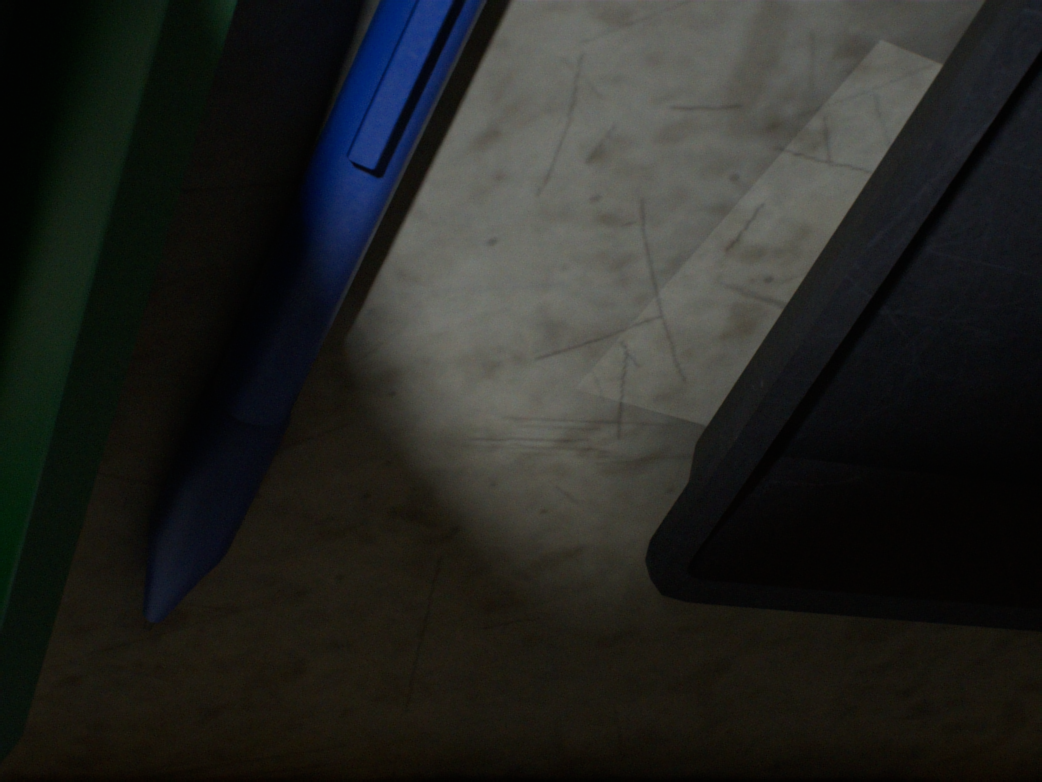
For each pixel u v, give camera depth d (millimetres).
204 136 254
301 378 274
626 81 260
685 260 283
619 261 281
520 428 301
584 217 275
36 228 239
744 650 349
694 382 301
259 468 283
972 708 374
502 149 264
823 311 267
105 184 218
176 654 324
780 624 346
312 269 260
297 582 317
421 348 286
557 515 316
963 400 312
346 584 319
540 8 250
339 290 263
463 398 295
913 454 319
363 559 316
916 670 363
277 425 279
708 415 306
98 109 219
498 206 271
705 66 260
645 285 285
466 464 305
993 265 293
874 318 296
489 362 291
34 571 256
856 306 267
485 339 287
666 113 265
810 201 280
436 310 282
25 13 233
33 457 245
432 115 258
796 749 374
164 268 268
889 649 357
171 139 213
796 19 257
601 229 277
